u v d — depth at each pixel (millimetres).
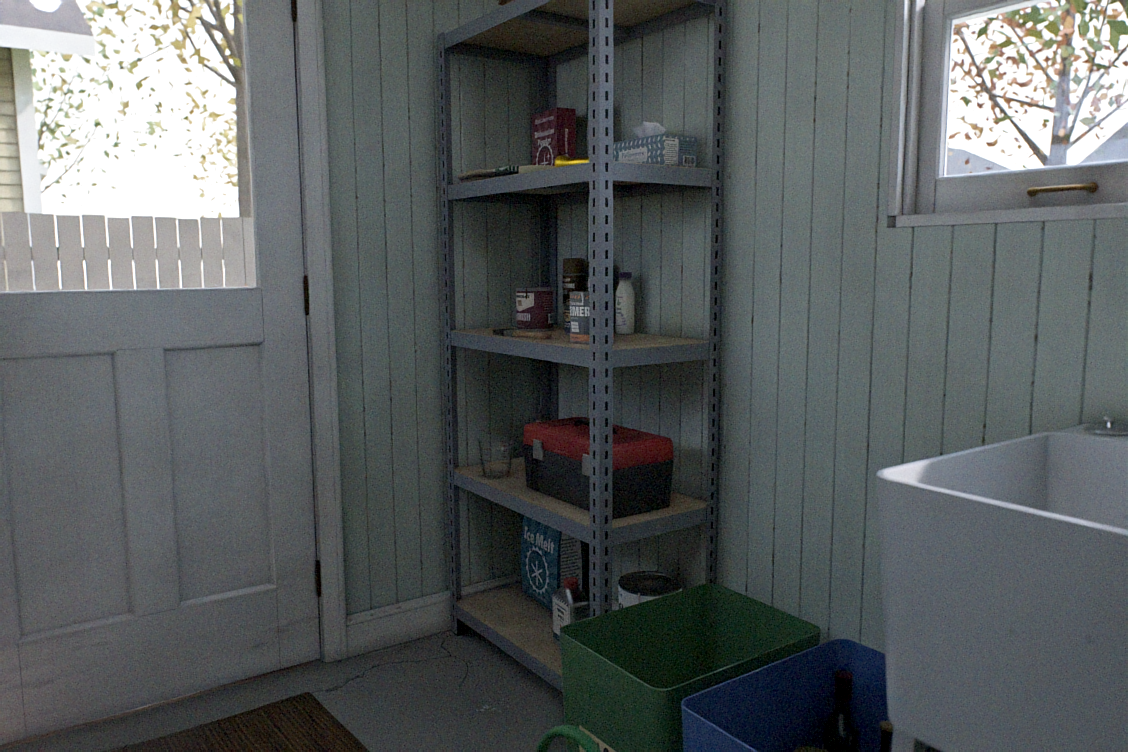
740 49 2016
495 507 2747
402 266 2481
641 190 2332
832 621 1923
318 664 2445
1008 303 1544
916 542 1062
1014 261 1529
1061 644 931
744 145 2029
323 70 2276
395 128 2427
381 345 2469
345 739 2048
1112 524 1312
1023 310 1523
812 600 1965
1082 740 927
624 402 2478
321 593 2435
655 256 2319
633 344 2062
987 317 1578
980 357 1594
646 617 2025
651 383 2373
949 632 1042
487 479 2456
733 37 2034
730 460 2145
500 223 2653
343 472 2441
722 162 2079
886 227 1735
